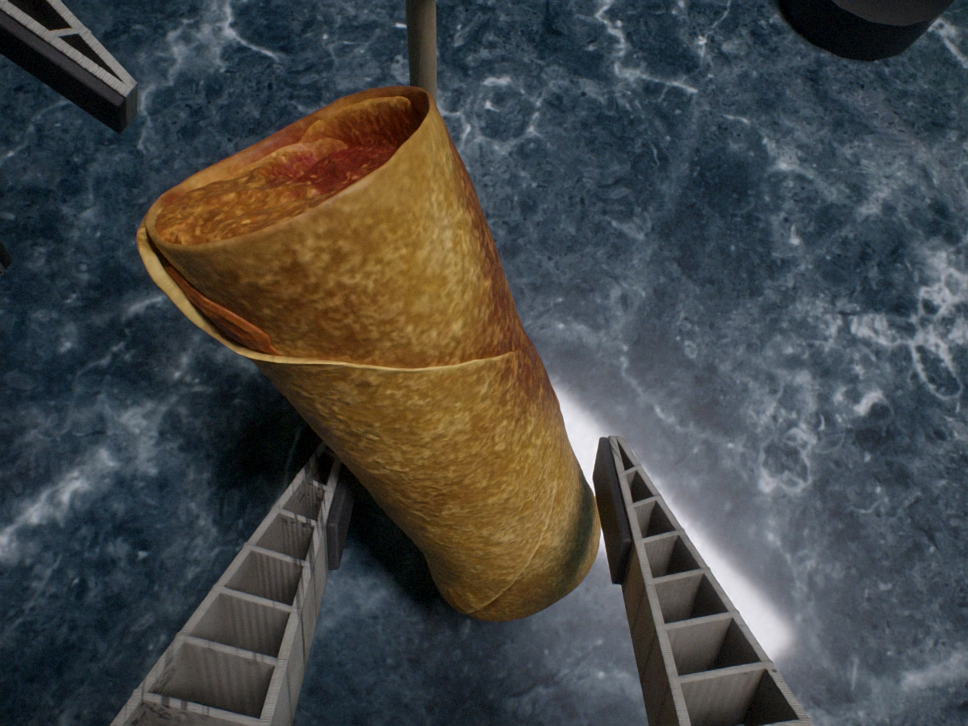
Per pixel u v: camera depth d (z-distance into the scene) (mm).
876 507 232
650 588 126
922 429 240
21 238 232
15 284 228
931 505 233
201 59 253
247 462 220
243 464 220
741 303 246
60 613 206
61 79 118
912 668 220
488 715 208
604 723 210
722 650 125
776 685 111
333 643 210
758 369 240
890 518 231
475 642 213
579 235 247
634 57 267
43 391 221
